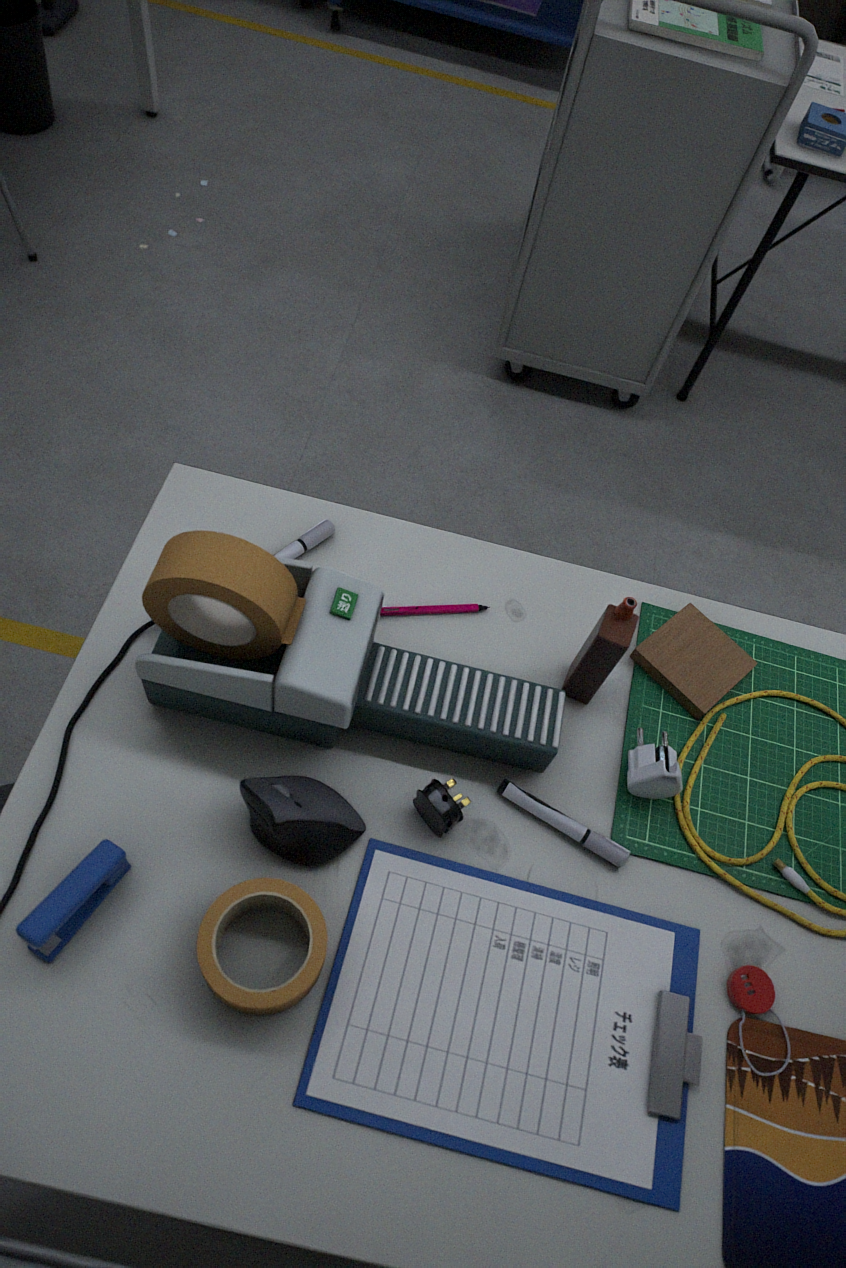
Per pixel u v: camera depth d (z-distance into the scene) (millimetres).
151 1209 609
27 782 751
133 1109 638
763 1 1655
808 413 2393
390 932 728
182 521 916
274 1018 684
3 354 2060
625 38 1521
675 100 1577
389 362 2242
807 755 880
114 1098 640
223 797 770
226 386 2113
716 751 867
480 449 2131
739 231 2813
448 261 2497
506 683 807
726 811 834
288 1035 680
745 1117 696
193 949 702
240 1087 656
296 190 2565
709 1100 701
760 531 2133
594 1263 631
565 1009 717
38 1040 652
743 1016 733
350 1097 660
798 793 849
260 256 2385
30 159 2455
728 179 1678
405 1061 679
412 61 3061
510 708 790
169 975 689
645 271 1883
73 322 2149
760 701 905
